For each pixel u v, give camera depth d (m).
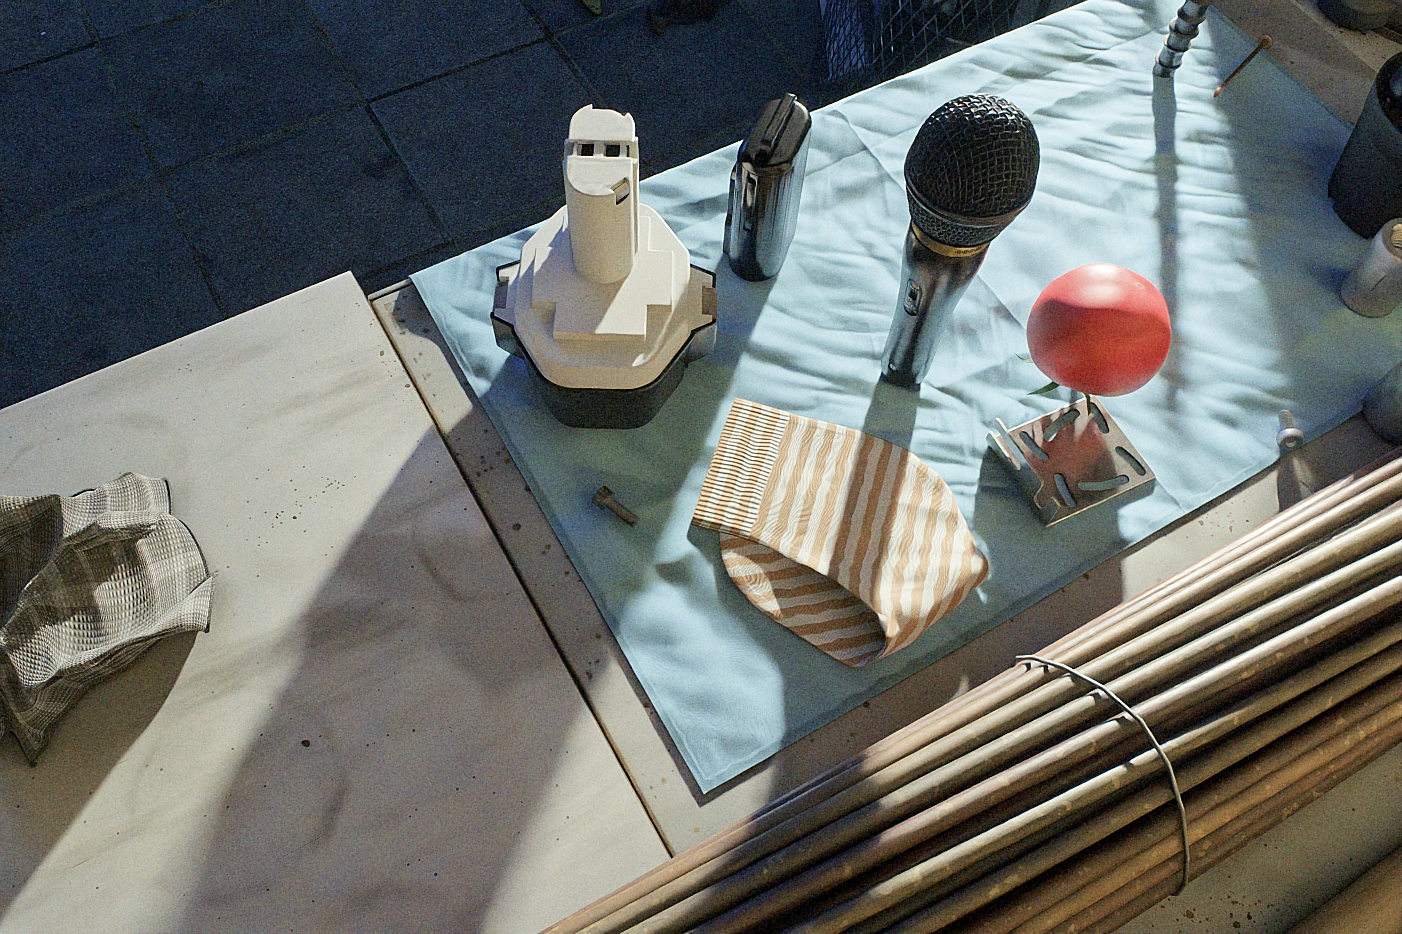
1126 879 0.361
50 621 0.441
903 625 0.470
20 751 0.444
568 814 0.439
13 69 1.950
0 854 0.425
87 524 0.445
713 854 0.365
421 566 0.489
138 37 1.998
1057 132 0.638
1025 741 0.371
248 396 0.528
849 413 0.541
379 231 1.800
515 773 0.447
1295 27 0.691
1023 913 0.349
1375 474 0.452
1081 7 0.688
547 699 0.462
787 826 0.363
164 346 0.541
